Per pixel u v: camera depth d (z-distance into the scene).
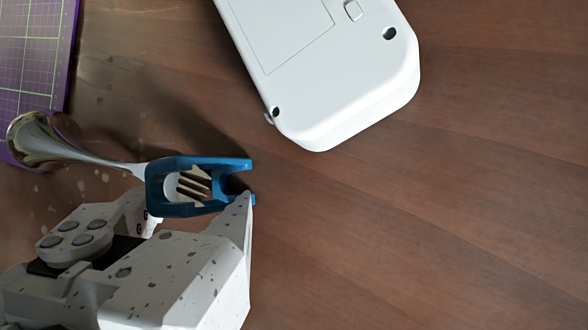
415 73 0.133
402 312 0.162
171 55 0.227
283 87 0.146
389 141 0.165
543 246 0.138
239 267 0.107
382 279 0.166
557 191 0.136
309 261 0.183
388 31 0.131
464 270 0.151
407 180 0.161
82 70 0.268
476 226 0.149
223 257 0.104
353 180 0.173
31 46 0.293
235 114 0.205
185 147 0.221
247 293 0.116
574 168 0.134
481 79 0.148
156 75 0.233
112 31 0.253
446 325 0.153
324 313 0.179
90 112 0.263
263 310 0.195
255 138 0.198
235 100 0.205
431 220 0.157
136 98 0.242
